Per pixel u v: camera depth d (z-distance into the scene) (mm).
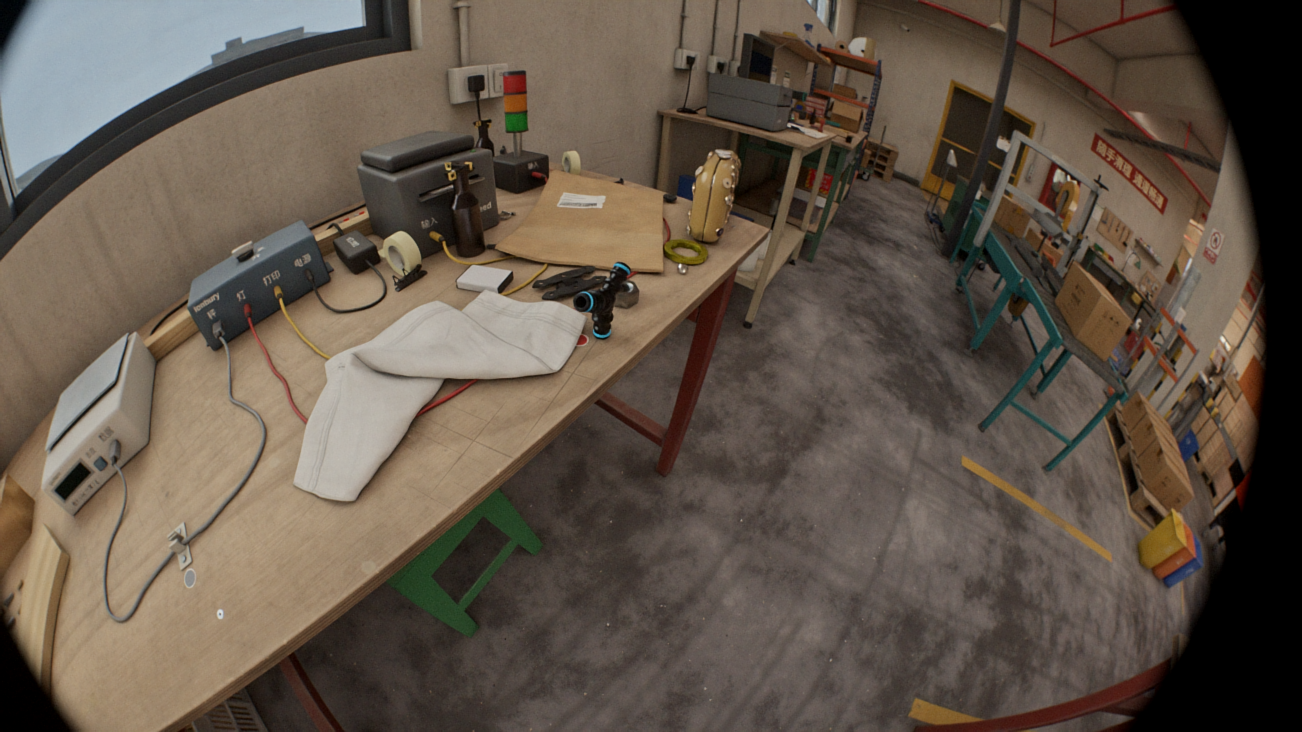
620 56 1043
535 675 634
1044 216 1148
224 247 465
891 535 862
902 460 1073
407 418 259
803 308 1775
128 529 121
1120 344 1735
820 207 2430
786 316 1715
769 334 1606
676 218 582
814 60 2435
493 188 502
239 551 160
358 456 232
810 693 549
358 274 439
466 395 297
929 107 4016
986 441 1079
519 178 632
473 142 468
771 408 1285
